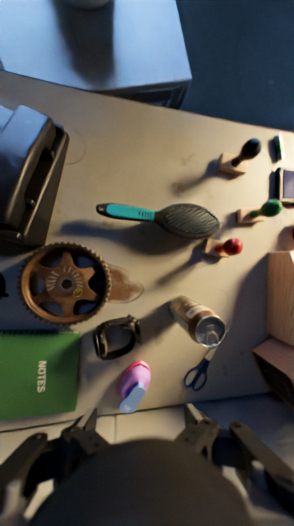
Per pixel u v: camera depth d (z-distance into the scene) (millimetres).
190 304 293
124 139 333
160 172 350
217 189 377
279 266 381
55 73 373
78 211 325
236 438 113
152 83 413
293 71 1426
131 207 305
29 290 297
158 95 450
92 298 313
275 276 391
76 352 328
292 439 336
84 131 319
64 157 306
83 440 99
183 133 355
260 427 355
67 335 323
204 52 1277
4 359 305
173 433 336
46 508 52
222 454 117
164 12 409
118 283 346
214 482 50
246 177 388
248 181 390
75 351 327
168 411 383
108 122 326
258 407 403
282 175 389
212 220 335
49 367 320
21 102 298
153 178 348
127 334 357
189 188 364
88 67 384
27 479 103
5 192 219
